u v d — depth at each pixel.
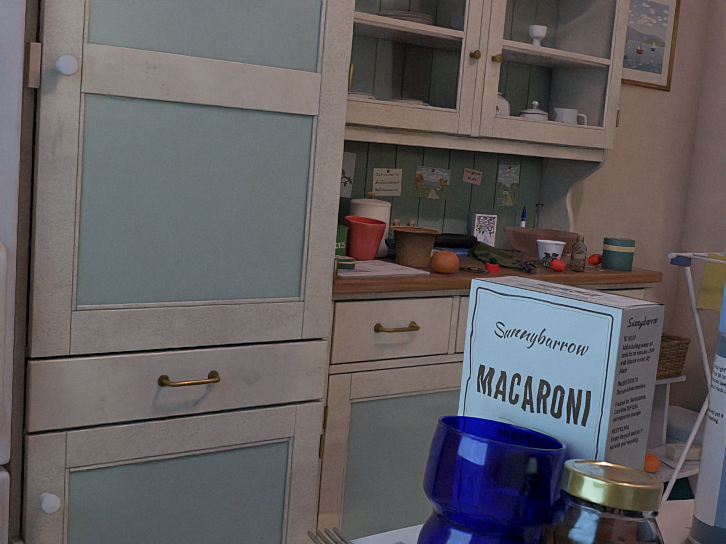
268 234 1.798
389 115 2.289
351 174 2.559
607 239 2.674
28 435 1.576
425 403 2.267
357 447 2.161
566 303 0.619
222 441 1.801
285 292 1.843
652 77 3.310
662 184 3.446
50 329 1.564
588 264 2.748
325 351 1.914
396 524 2.273
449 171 2.769
